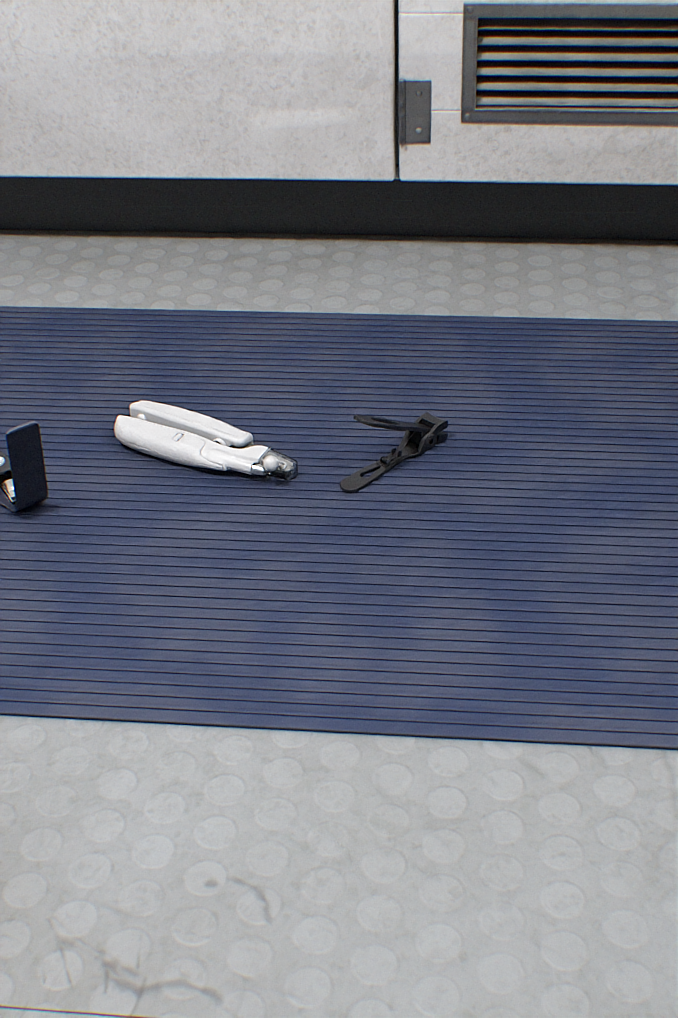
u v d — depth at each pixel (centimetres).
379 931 72.6
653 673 87.6
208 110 129.5
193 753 83.5
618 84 125.1
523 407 113.9
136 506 103.8
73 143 132.8
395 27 125.1
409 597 94.5
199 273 136.4
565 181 130.2
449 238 141.3
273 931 72.8
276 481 106.2
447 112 127.4
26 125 132.2
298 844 77.5
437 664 88.9
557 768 81.7
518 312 127.9
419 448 108.3
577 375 117.8
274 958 71.4
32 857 77.3
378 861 76.4
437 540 99.6
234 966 71.1
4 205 144.4
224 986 70.1
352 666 88.8
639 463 106.8
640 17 120.4
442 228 141.1
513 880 75.1
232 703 86.5
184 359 122.0
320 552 98.7
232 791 80.9
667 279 132.6
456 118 127.6
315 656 89.8
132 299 132.3
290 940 72.3
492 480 105.5
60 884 75.7
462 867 75.9
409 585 95.4
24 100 130.7
